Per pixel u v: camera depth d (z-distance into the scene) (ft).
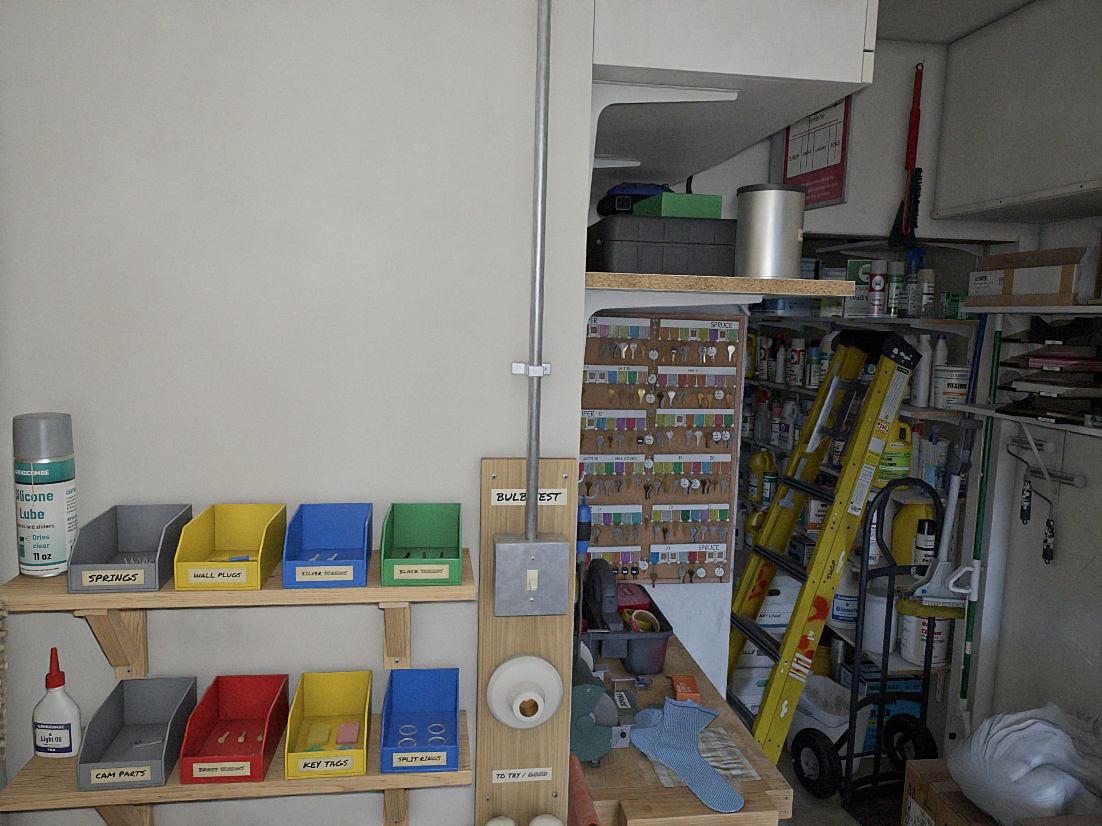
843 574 11.538
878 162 8.747
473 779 4.023
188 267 3.534
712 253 4.281
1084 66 6.865
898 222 8.786
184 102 3.448
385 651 3.813
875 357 10.909
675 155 5.710
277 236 3.569
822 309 12.148
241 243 3.552
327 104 3.529
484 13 3.572
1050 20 7.247
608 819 5.492
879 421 10.032
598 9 3.646
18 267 3.439
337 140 3.553
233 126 3.487
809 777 10.239
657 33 3.695
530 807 4.021
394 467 3.771
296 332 3.632
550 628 3.917
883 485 10.525
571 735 5.617
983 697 9.760
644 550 8.905
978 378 9.729
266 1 3.443
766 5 3.749
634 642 7.303
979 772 7.799
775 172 8.588
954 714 9.910
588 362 8.549
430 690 3.896
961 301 9.931
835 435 10.528
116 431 3.578
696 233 4.257
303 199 3.564
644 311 8.594
